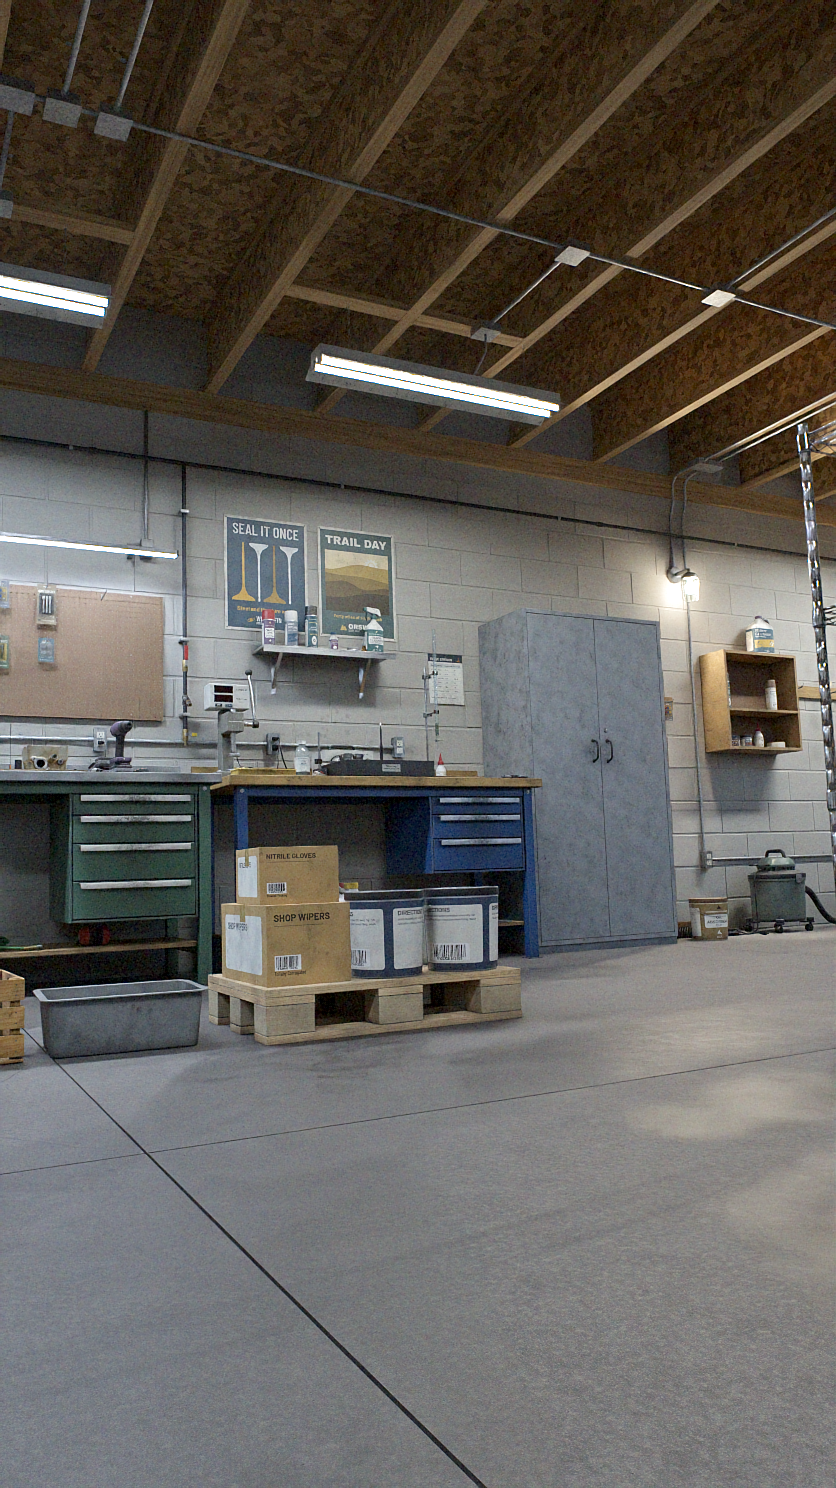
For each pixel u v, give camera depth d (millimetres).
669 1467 767
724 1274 1126
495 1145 1689
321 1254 1229
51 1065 2554
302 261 4210
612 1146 1658
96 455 5069
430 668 5764
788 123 3491
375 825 5505
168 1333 1025
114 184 4305
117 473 5105
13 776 4042
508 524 6130
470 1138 1739
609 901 5539
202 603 5222
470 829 5046
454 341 5565
